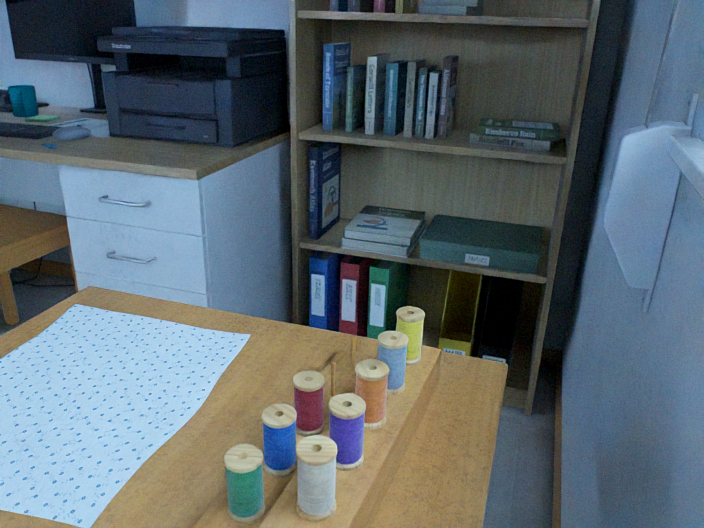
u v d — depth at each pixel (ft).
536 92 5.608
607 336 3.506
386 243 5.711
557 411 5.749
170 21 6.612
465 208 6.228
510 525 4.560
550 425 5.693
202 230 4.876
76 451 1.672
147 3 6.619
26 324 2.329
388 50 5.890
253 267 5.881
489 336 6.620
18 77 7.529
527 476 5.053
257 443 1.730
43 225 6.041
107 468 1.612
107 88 5.437
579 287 5.695
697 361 1.731
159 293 5.247
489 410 1.902
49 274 8.555
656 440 2.050
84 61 6.463
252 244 5.786
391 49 5.878
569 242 6.126
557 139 5.091
